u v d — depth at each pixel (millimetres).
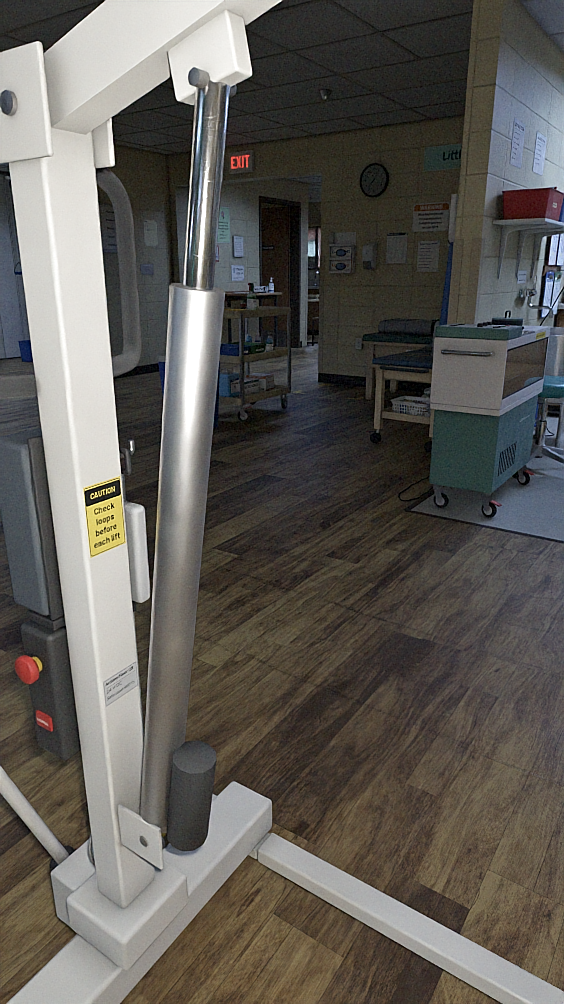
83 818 1459
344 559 2780
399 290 6553
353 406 5993
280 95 5146
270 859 1232
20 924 1221
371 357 6169
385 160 6281
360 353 6979
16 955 1166
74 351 725
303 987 1112
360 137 6355
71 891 1041
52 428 761
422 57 4257
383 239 6502
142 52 569
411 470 4036
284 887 1294
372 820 1452
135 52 573
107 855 964
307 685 1929
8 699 1869
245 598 2448
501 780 1565
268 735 1720
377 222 6489
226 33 531
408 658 2063
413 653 2090
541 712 1807
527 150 3925
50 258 685
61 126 656
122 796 931
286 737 1713
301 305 10585
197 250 604
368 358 6189
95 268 728
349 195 6574
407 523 3179
